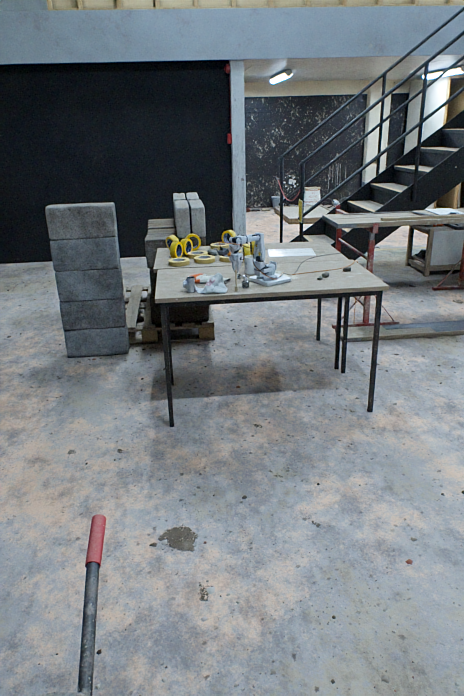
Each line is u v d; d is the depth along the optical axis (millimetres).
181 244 3485
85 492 2483
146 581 1986
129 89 6229
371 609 1845
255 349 4003
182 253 3513
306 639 1744
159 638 1763
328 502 2370
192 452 2762
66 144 6382
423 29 6113
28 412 3203
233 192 6644
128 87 6220
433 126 9145
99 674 1652
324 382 3463
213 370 3680
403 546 2113
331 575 1988
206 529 2233
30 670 1671
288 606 1866
